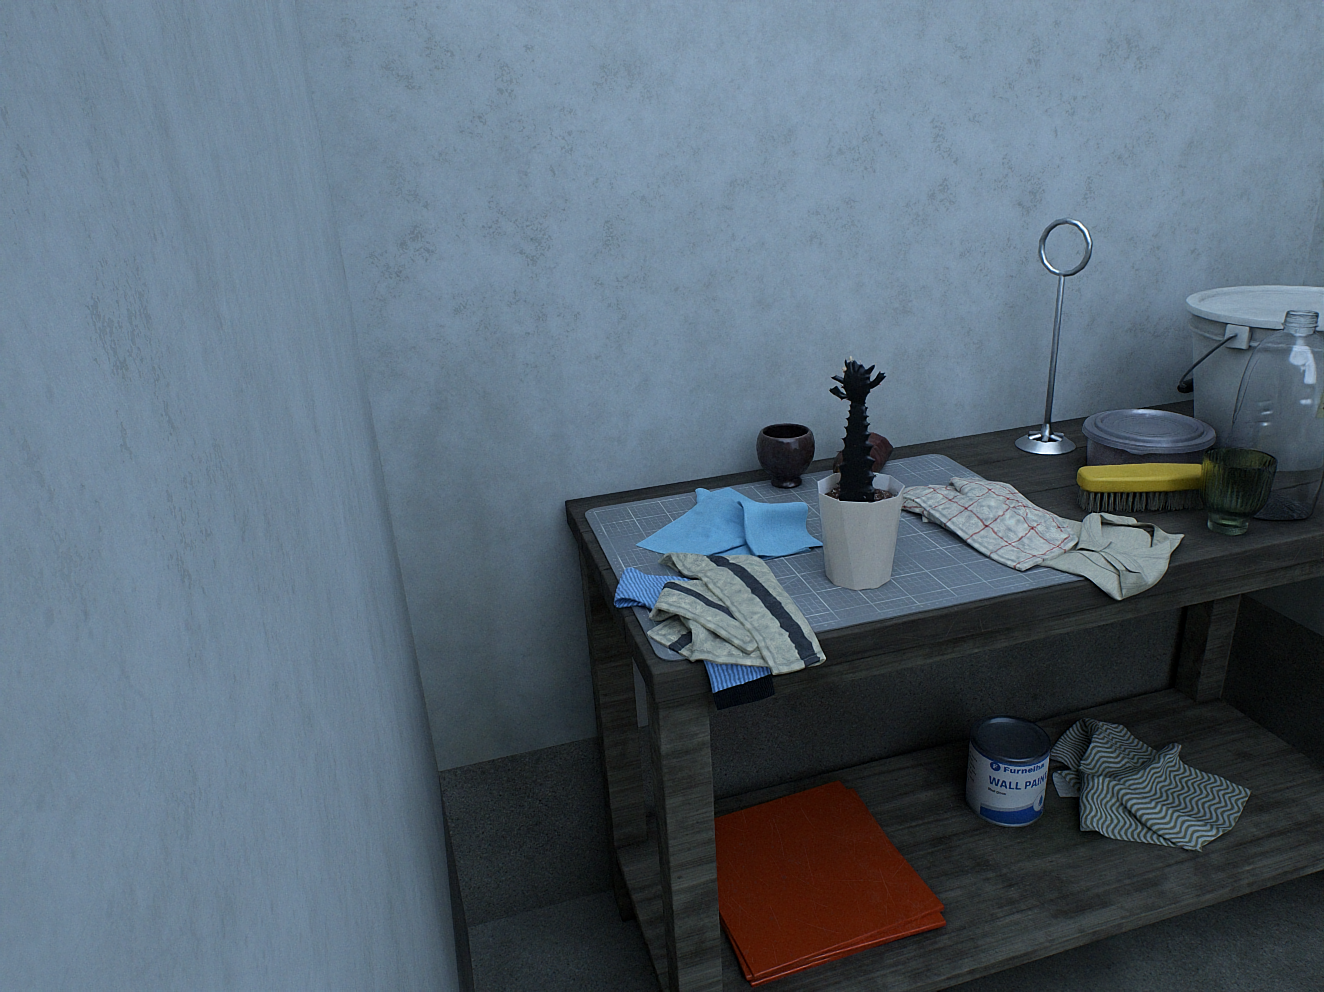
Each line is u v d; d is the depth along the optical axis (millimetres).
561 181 1290
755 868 1529
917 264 1482
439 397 1348
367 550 881
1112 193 1534
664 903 1209
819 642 1036
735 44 1290
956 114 1413
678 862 1131
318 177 1045
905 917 1420
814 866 1525
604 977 1585
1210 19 1473
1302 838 1554
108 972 171
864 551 1098
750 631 1020
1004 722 1672
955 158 1437
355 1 1149
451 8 1180
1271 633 1896
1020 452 1526
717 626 1018
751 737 1727
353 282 1262
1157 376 1692
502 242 1297
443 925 1078
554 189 1291
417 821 947
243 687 308
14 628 156
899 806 1681
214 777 258
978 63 1394
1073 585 1111
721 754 1721
